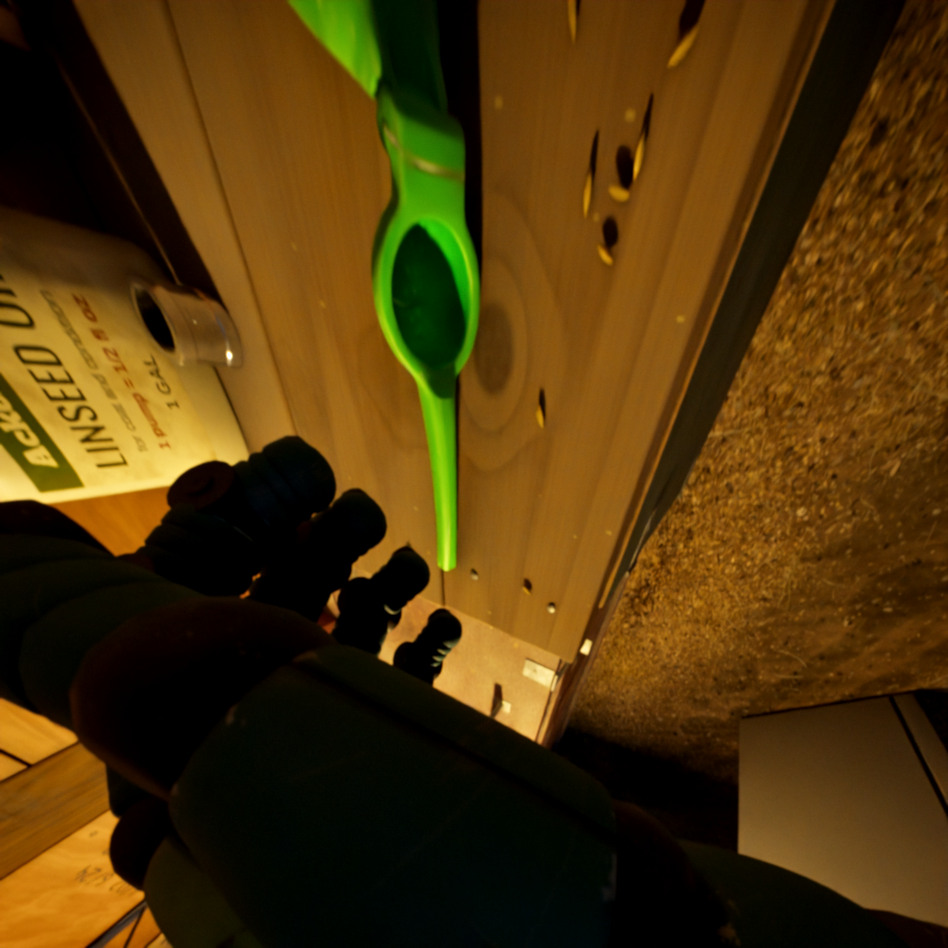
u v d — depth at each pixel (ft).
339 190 0.563
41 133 0.721
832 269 1.943
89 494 0.825
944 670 2.908
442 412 0.623
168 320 0.715
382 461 0.858
